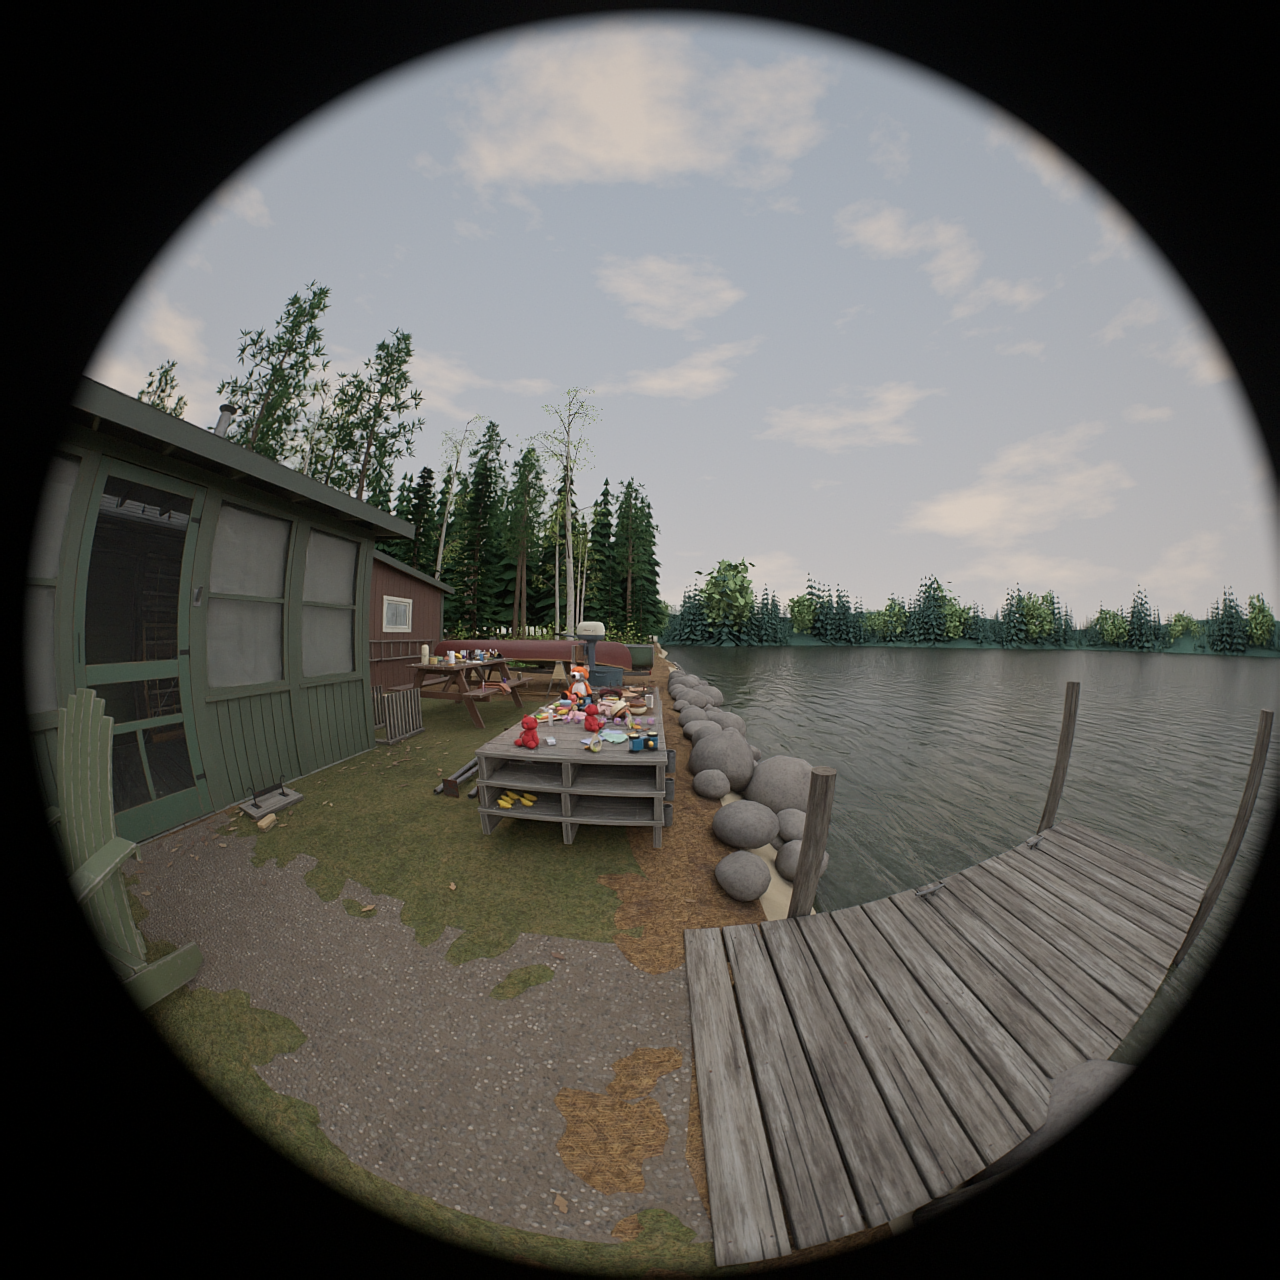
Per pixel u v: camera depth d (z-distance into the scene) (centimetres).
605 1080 44.0
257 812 109.2
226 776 106.5
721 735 292.3
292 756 172.2
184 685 81.7
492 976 75.6
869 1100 26.4
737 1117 31.1
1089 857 70.8
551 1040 55.3
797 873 113.4
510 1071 41.6
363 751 258.2
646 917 115.5
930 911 92.1
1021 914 67.1
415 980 63.5
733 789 279.7
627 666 653.4
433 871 125.4
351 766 220.4
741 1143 23.0
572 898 124.8
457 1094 29.0
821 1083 36.6
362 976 55.4
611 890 132.5
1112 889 43.7
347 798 169.7
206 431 60.7
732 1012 67.5
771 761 275.7
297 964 44.4
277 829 108.6
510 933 98.2
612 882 138.2
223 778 103.6
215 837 71.8
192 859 47.7
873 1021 52.5
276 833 105.1
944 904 92.9
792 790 245.6
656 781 157.4
